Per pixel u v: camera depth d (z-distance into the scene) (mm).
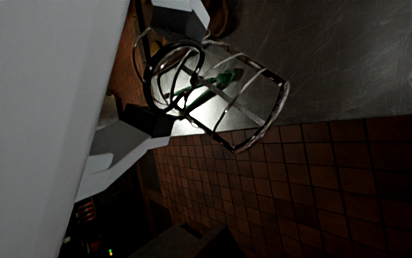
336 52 275
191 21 63
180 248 2008
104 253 3268
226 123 472
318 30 287
